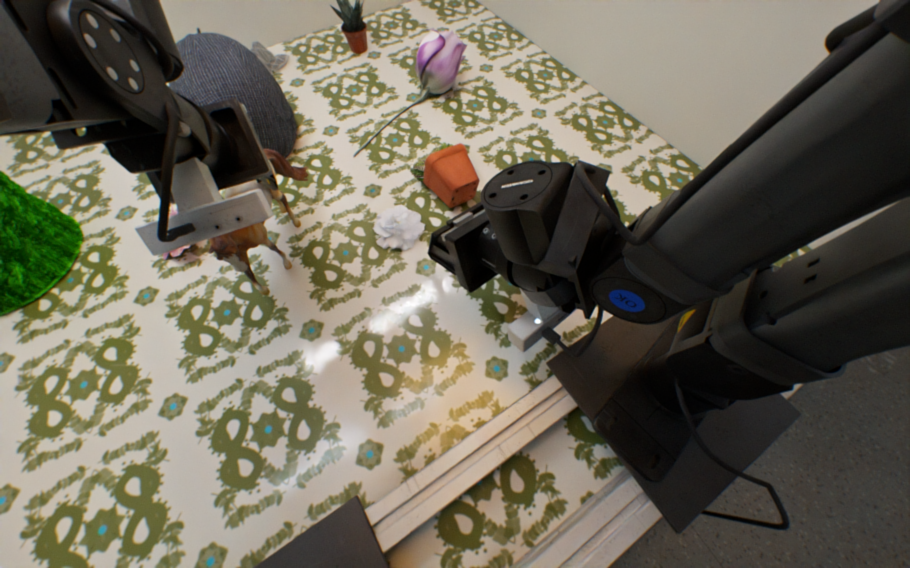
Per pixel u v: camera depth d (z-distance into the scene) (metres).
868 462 1.069
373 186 0.572
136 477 0.377
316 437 0.394
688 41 0.510
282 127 0.566
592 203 0.253
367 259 0.506
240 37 0.729
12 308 0.466
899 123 0.109
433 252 0.451
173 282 0.490
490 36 0.780
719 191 0.162
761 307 0.212
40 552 0.347
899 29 0.090
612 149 0.608
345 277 0.492
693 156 0.588
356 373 0.428
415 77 0.711
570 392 0.371
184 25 0.669
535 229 0.249
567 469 0.377
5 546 0.349
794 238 0.155
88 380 0.427
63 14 0.159
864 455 1.078
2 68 0.134
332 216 0.543
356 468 0.379
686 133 0.579
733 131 0.518
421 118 0.651
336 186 0.573
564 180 0.250
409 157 0.603
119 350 0.444
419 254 0.509
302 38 0.783
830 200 0.135
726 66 0.486
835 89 0.117
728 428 0.352
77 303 0.476
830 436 1.104
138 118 0.201
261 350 0.443
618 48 0.607
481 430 0.359
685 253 0.192
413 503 0.335
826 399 1.157
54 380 0.427
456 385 0.420
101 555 0.345
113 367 0.434
